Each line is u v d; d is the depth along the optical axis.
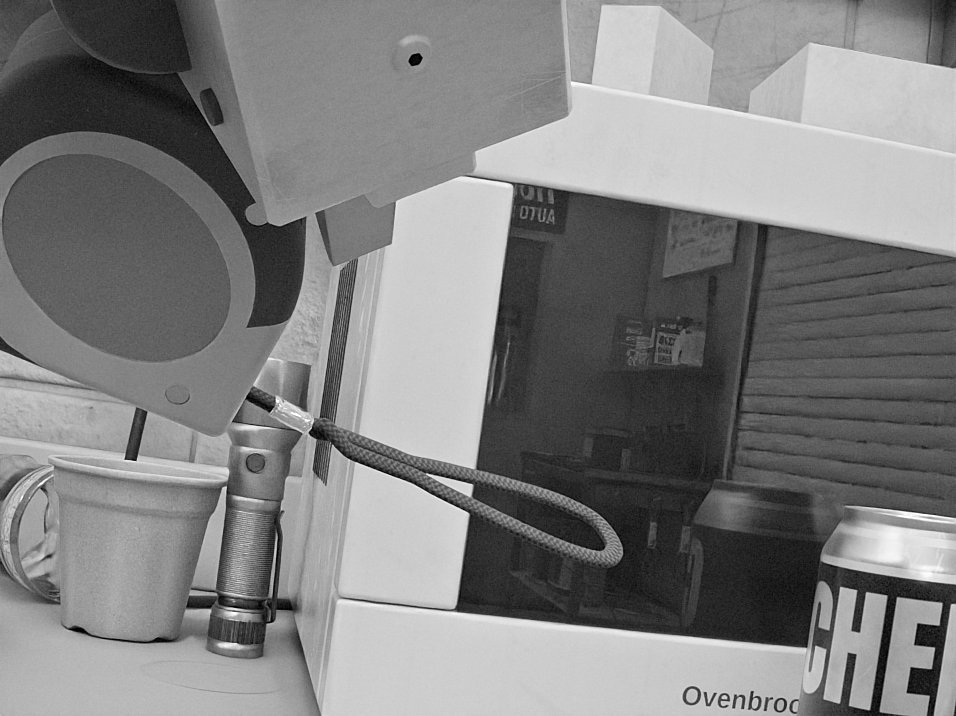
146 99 0.267
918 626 0.488
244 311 0.291
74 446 0.958
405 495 0.567
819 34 1.053
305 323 0.990
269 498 0.750
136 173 0.275
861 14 1.058
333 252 0.302
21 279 0.284
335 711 0.561
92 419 0.967
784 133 0.593
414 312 0.568
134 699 0.614
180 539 0.748
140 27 0.235
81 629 0.755
